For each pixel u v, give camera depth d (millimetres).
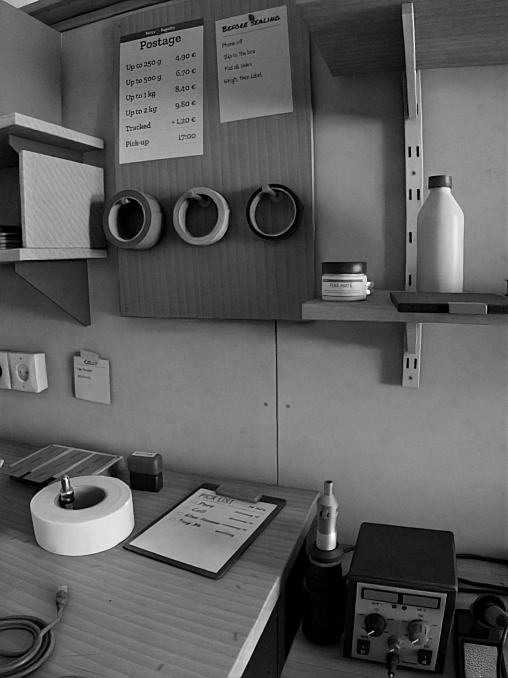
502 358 690
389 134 690
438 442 745
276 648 925
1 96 710
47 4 783
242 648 467
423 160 680
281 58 705
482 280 681
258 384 834
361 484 801
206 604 538
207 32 737
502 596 647
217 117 758
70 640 471
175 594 556
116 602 538
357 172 716
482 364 702
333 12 485
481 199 662
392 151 693
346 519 821
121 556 635
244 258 785
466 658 520
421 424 749
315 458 822
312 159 721
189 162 789
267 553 643
